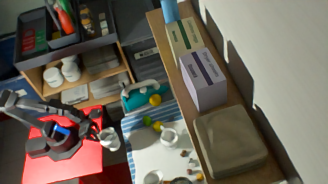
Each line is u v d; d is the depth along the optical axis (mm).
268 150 818
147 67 2185
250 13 668
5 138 2920
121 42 1960
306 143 593
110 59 2114
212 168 758
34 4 2188
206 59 901
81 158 1639
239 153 764
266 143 831
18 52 1970
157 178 1449
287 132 671
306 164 624
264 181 771
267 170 786
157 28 1191
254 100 834
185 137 1592
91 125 1523
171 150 1561
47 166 1644
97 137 1501
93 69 2118
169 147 1512
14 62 1866
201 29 1145
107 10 2118
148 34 1963
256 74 752
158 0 2424
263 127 830
